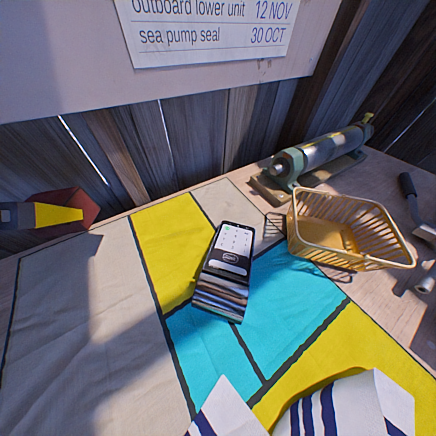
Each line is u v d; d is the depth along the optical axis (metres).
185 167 0.499
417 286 0.251
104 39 0.182
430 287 0.245
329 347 0.225
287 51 0.307
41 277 0.281
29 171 0.306
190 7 0.199
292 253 0.310
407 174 0.456
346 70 0.584
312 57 0.346
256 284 0.278
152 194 0.503
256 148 0.619
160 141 0.400
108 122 0.249
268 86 0.456
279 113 0.554
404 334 0.237
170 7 0.190
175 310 0.252
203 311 0.251
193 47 0.227
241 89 0.419
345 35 0.373
